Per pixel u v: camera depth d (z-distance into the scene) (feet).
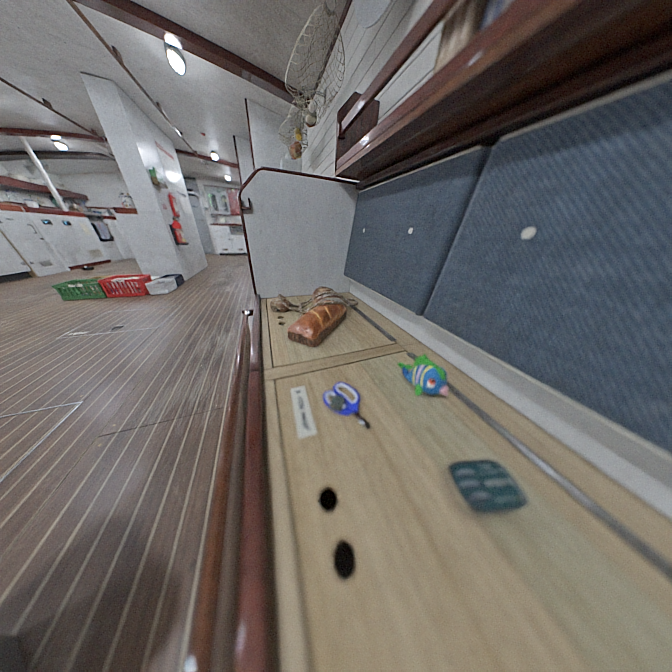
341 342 2.032
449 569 0.627
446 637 0.507
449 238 1.505
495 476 0.837
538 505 0.799
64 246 9.256
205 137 7.930
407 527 0.727
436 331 1.883
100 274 8.911
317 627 0.515
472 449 1.029
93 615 1.035
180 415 2.313
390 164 2.058
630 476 0.843
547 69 0.800
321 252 3.173
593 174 0.792
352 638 0.502
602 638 0.506
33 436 1.932
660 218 0.652
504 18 0.731
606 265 0.775
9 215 7.241
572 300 0.876
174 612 1.070
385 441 1.059
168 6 3.097
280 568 0.613
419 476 0.899
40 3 3.245
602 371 0.796
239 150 7.645
